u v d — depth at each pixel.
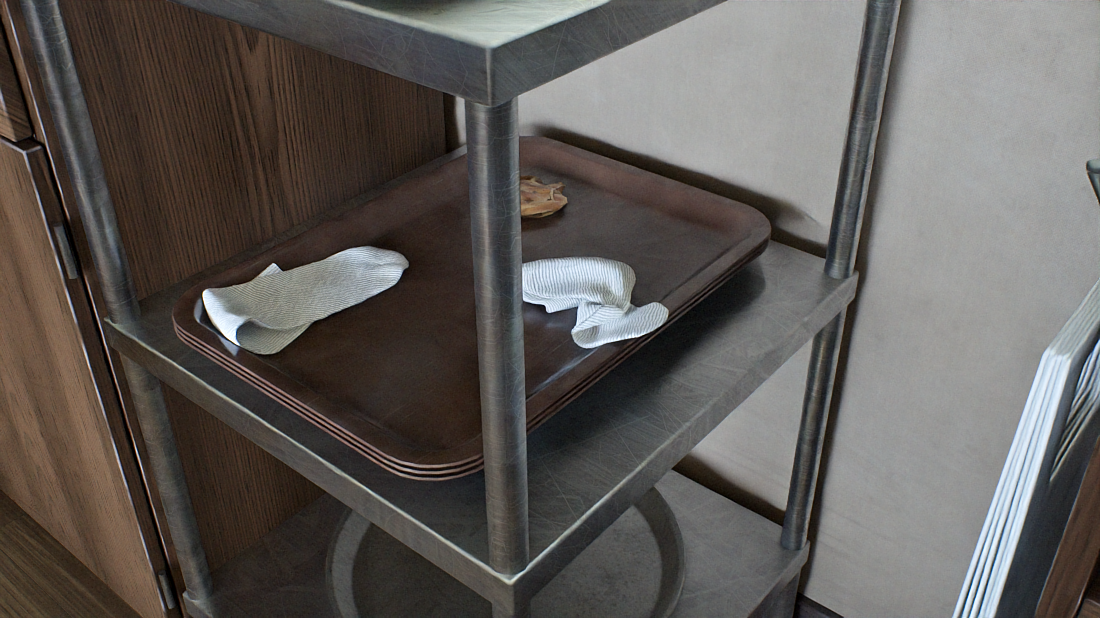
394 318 0.839
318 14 0.511
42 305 0.952
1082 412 0.685
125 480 1.019
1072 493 0.737
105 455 1.020
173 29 0.890
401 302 0.858
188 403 1.044
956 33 0.803
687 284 0.840
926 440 0.983
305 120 1.034
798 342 0.862
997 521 0.606
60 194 0.865
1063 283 0.833
